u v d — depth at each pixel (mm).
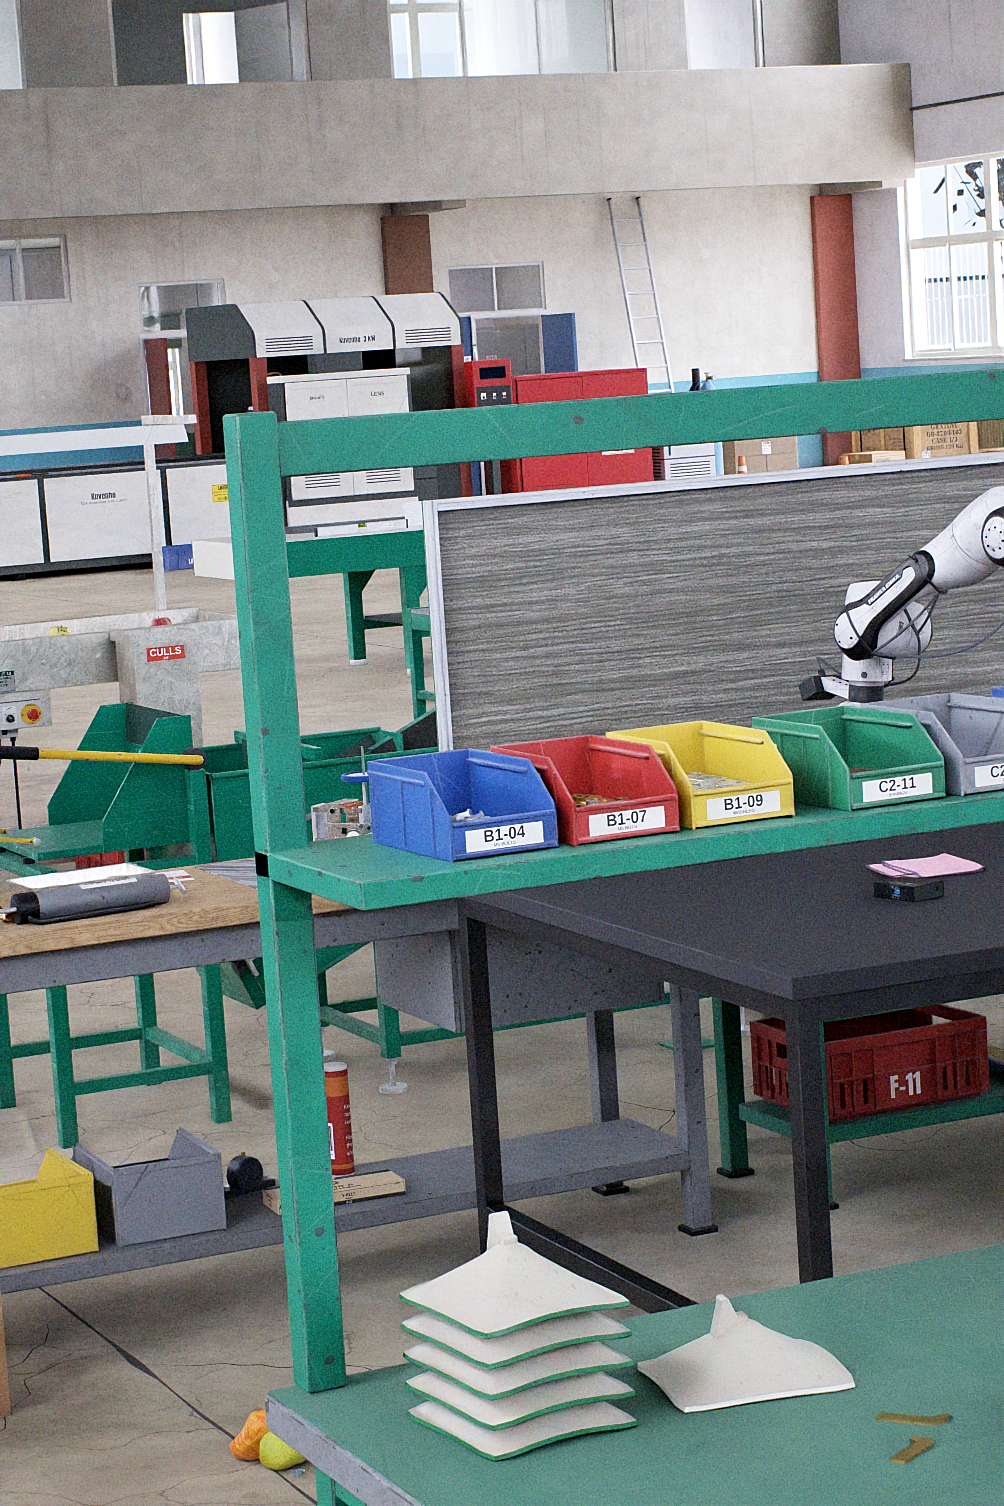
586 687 6208
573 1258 5814
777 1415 2928
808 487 6364
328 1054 8573
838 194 39331
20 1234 6141
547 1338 2879
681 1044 6644
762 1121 6971
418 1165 6706
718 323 38990
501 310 37849
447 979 6498
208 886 6401
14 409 35540
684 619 6279
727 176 37150
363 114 35280
